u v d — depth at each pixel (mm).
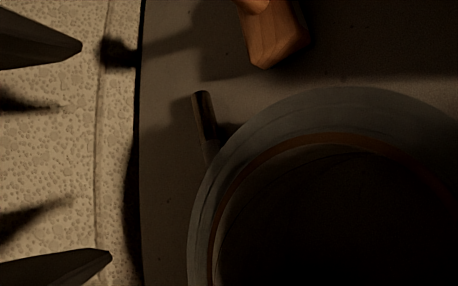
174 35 216
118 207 238
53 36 65
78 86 230
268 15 128
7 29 53
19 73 192
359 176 108
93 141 233
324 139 73
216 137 160
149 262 211
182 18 211
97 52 247
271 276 118
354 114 68
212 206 101
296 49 126
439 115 53
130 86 267
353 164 111
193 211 108
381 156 103
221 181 99
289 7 120
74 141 220
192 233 107
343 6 118
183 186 188
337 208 114
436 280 81
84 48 238
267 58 131
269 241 121
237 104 160
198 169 179
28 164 189
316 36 128
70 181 212
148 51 244
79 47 74
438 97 88
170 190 198
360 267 103
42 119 203
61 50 71
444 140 52
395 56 101
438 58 88
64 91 220
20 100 191
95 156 232
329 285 111
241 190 95
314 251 118
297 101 80
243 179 92
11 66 71
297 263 123
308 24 131
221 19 178
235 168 95
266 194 107
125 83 264
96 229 220
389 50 102
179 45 209
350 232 108
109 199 234
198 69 189
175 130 200
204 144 159
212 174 102
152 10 250
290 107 82
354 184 110
